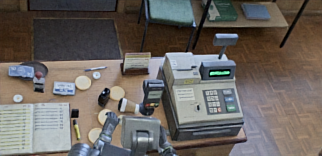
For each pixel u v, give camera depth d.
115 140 1.864
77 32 3.594
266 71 3.864
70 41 3.503
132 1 3.847
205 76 1.970
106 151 1.371
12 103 1.862
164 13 3.327
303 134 3.452
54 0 3.605
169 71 1.977
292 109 3.616
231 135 2.023
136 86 2.105
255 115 3.463
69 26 3.619
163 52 3.697
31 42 3.395
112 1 3.782
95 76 2.069
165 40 3.808
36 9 3.628
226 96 1.994
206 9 3.453
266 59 3.978
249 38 4.131
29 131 1.769
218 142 1.999
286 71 3.933
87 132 1.856
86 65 2.117
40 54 3.328
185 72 1.942
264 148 3.254
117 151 1.381
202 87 1.978
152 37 3.793
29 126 1.784
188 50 3.794
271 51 4.078
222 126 1.946
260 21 3.954
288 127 3.463
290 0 4.406
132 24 3.844
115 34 3.693
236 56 3.901
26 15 3.587
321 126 3.564
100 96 1.924
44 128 1.795
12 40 3.361
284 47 4.171
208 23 3.739
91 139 1.827
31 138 1.753
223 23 3.793
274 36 4.252
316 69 4.063
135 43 3.686
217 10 3.784
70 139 1.793
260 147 3.251
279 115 3.530
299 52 4.176
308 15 4.652
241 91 3.610
